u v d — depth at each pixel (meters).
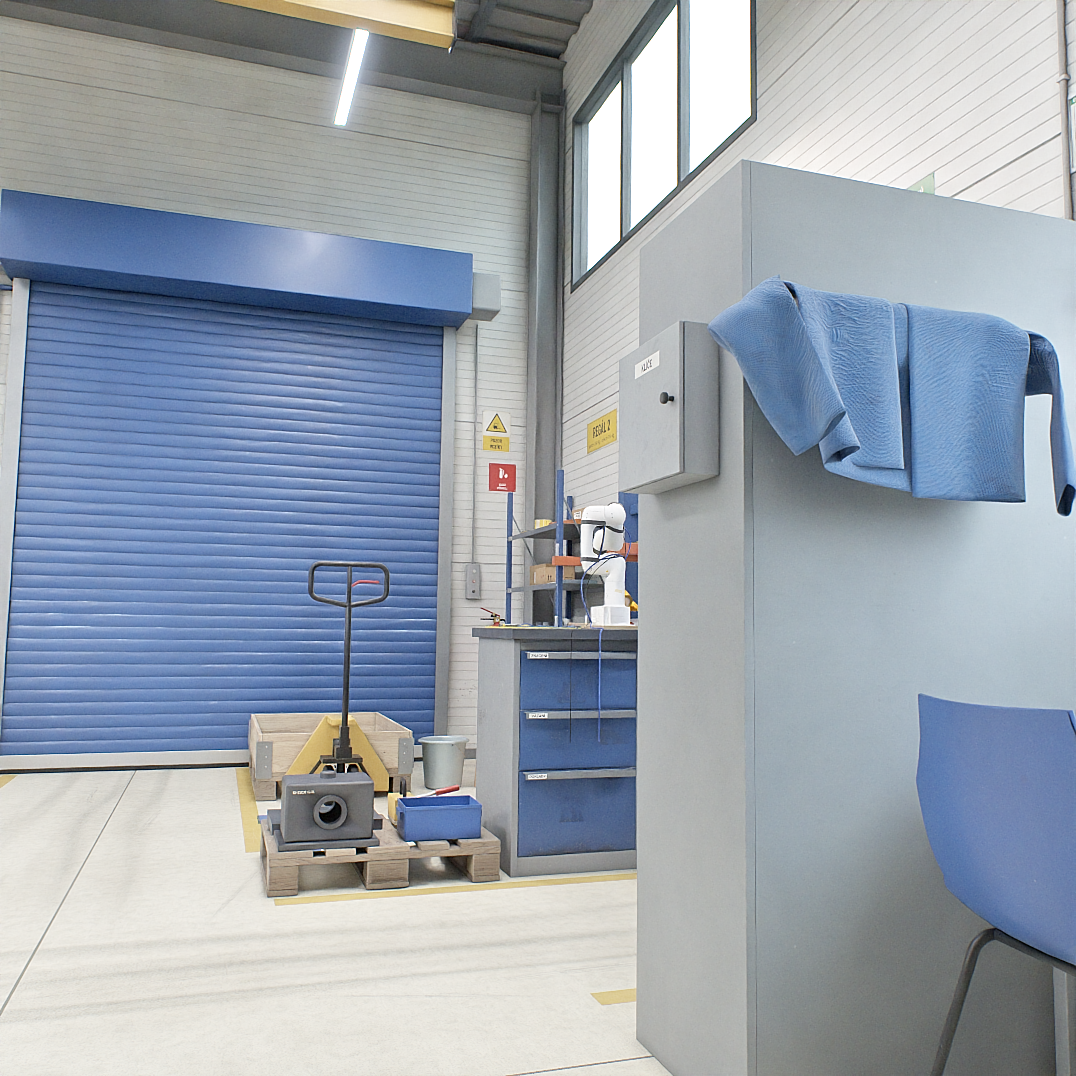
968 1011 1.860
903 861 1.842
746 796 1.749
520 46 7.216
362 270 6.318
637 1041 2.132
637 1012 2.141
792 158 4.188
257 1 3.761
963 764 1.419
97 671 5.937
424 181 6.945
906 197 1.979
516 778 3.555
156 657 6.049
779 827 1.765
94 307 6.109
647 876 2.122
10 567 5.819
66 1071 1.953
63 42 6.251
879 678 1.860
